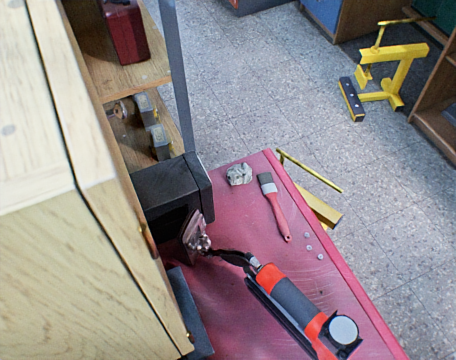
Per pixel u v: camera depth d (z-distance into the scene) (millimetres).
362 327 809
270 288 690
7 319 248
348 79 2361
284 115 2285
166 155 1111
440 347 1568
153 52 853
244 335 806
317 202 1547
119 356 408
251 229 940
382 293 1694
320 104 2327
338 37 2589
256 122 2260
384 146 2140
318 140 2175
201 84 2447
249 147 2159
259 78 2465
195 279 875
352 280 865
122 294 294
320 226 941
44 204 181
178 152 1140
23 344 287
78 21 922
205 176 829
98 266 247
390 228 1865
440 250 1797
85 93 219
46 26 254
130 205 213
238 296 851
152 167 845
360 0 2419
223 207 976
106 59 843
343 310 829
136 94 1264
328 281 865
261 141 2181
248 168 1015
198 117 2293
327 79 2445
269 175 1014
